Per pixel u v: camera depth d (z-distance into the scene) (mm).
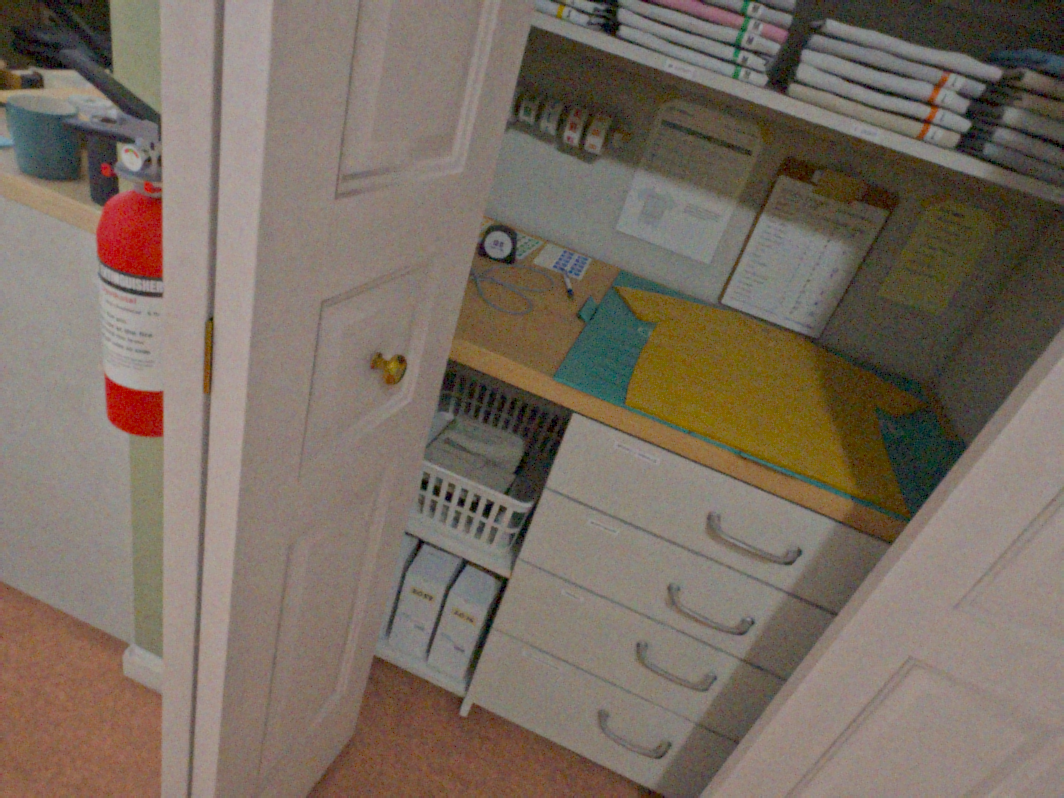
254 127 434
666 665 1204
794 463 971
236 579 651
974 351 1330
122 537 1248
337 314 618
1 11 3674
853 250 1361
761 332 1392
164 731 809
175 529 638
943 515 756
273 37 406
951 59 903
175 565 663
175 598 687
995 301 1332
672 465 1024
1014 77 947
